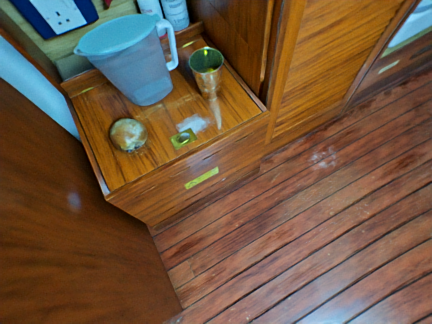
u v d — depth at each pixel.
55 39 0.843
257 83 0.735
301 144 1.204
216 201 1.122
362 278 0.955
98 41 0.610
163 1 0.838
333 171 1.134
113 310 0.497
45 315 0.344
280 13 0.529
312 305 0.931
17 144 0.492
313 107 1.013
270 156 1.192
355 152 1.163
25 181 0.450
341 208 1.064
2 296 0.307
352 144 1.181
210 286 0.984
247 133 0.775
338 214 1.055
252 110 0.758
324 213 1.061
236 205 1.106
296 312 0.926
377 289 0.937
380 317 0.905
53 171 0.564
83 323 0.401
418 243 0.990
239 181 1.115
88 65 0.860
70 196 0.575
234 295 0.964
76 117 0.803
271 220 1.067
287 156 1.184
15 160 0.458
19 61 0.890
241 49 0.722
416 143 1.157
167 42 0.875
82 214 0.583
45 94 0.970
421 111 1.221
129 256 0.720
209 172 0.871
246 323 0.925
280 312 0.930
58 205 0.507
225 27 0.746
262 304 0.944
